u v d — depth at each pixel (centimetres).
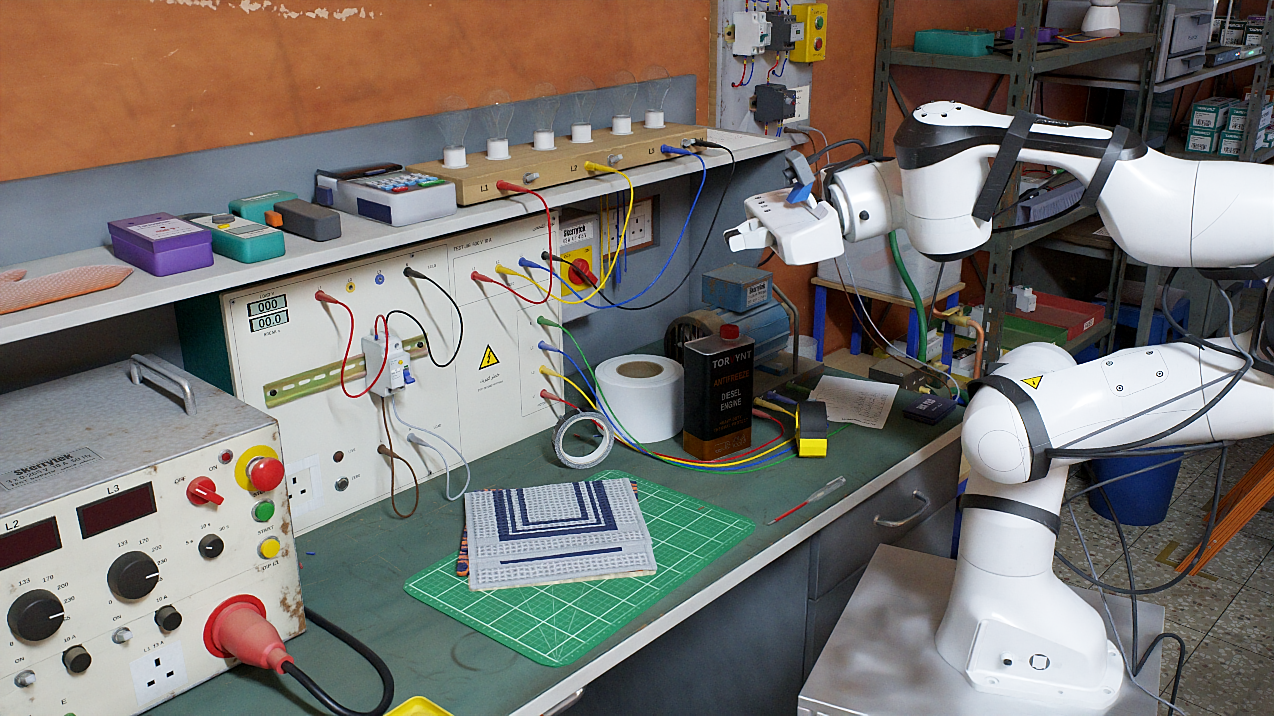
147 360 137.1
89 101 144.8
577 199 177.5
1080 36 304.8
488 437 188.2
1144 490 325.7
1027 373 125.8
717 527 165.7
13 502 112.4
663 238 232.7
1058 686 134.5
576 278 203.8
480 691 131.4
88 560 117.8
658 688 214.6
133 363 139.3
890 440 193.3
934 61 268.3
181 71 152.7
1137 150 115.1
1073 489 352.4
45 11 138.4
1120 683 135.0
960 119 121.7
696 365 181.5
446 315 174.9
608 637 141.1
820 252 128.7
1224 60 360.9
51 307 125.1
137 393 137.9
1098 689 134.0
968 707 132.5
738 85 234.1
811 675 138.2
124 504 119.0
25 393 138.1
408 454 176.2
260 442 129.7
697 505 171.9
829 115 270.6
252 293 149.3
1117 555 316.2
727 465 184.7
